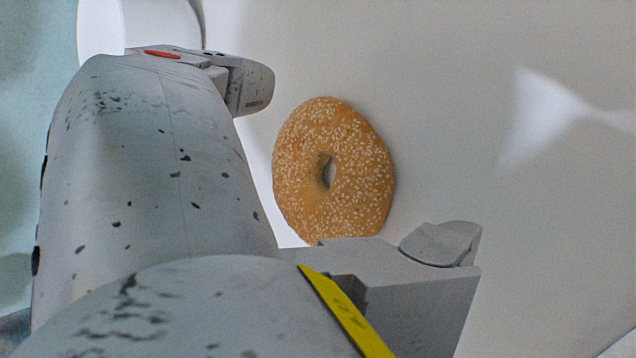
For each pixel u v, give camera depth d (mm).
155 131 90
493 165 226
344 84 291
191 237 76
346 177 261
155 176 83
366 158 258
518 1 209
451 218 246
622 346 988
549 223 209
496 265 230
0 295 968
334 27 292
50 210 82
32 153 785
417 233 136
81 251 73
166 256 72
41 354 54
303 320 56
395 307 109
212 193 85
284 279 64
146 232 75
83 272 70
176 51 169
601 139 191
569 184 202
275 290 61
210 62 168
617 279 192
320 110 278
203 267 62
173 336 51
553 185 206
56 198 82
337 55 292
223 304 56
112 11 422
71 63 716
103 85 99
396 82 262
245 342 50
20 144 762
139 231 75
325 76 302
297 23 316
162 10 362
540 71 205
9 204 829
